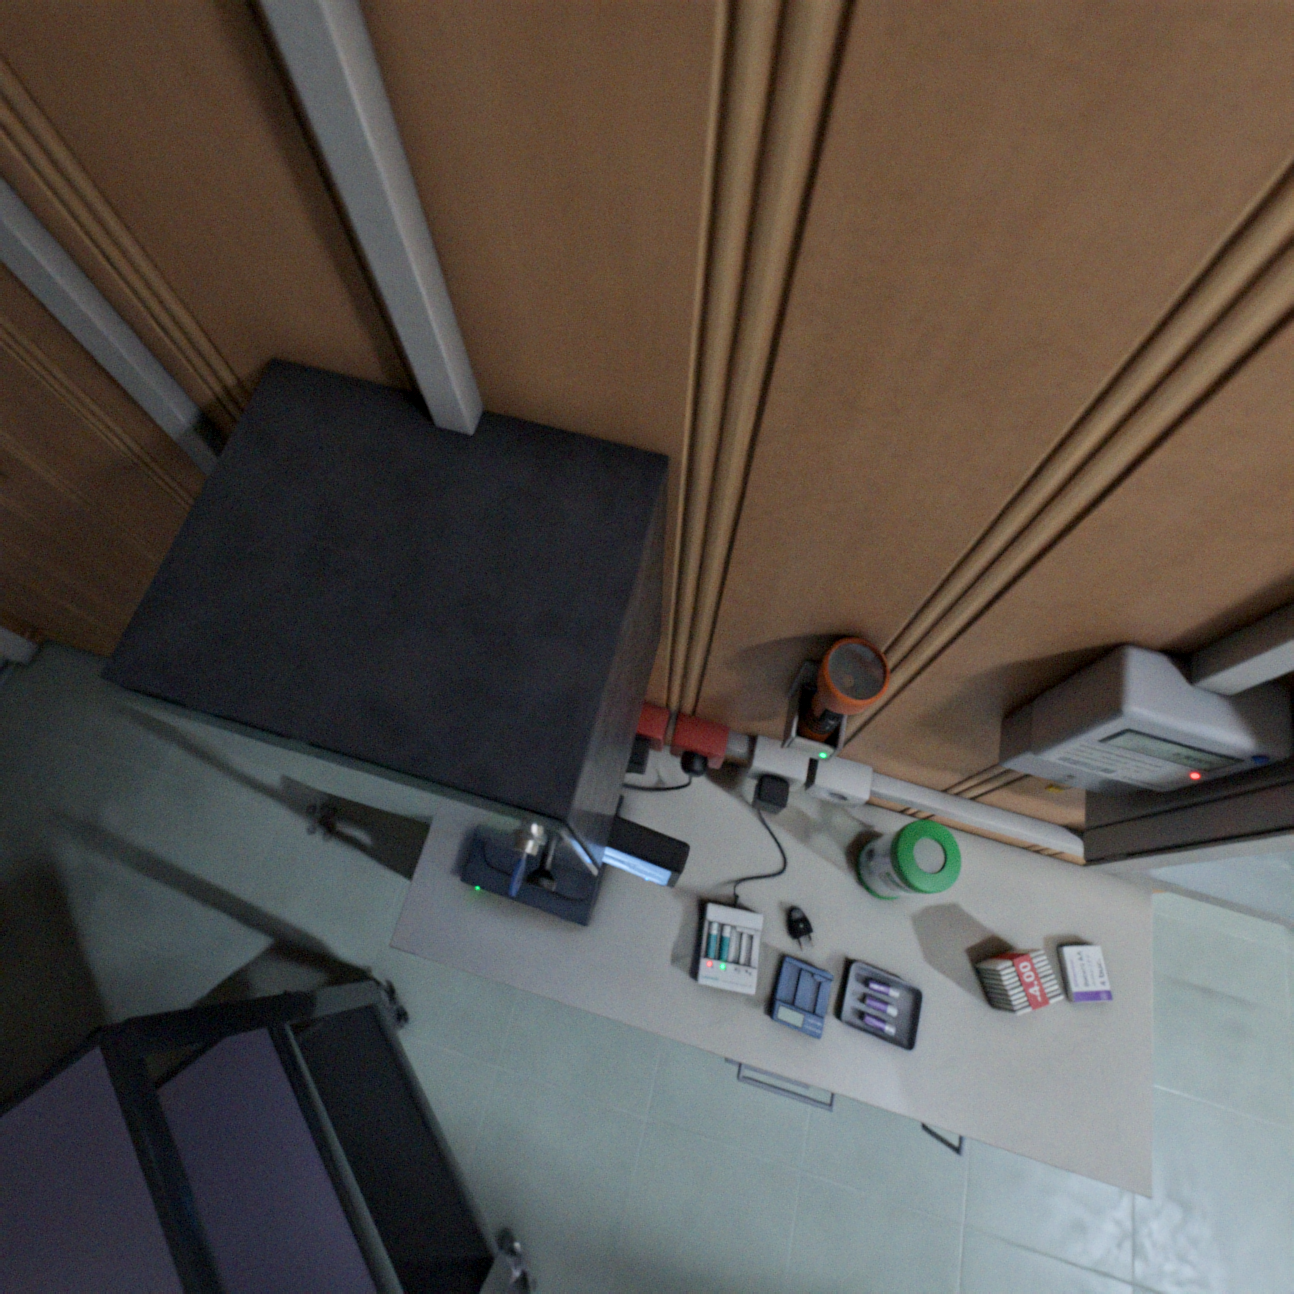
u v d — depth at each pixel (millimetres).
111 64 351
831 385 405
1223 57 232
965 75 256
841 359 387
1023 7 235
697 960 1126
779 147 297
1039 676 643
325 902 1908
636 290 384
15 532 1211
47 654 2151
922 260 323
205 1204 1120
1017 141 270
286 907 1903
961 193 293
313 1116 1159
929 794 1034
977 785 971
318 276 444
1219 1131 1734
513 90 307
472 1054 1785
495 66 300
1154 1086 1767
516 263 391
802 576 604
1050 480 422
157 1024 941
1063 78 249
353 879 1929
